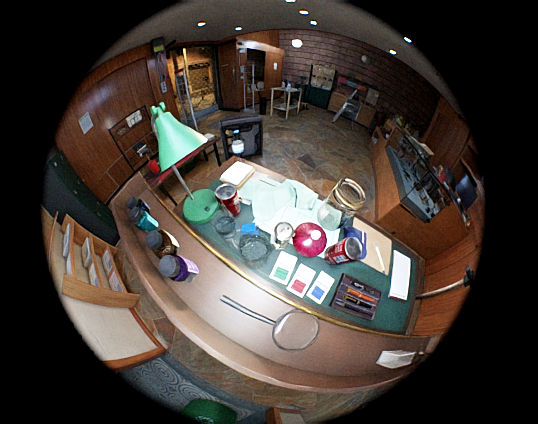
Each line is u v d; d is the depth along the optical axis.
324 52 2.289
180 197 1.464
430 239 0.742
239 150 0.522
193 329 0.112
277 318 0.164
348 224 0.451
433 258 0.741
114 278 0.638
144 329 0.544
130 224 0.238
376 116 3.204
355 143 2.512
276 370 0.092
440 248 0.612
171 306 0.127
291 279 0.349
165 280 0.186
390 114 2.700
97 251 0.663
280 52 2.636
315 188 1.592
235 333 0.148
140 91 0.957
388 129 1.917
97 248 0.665
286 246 0.395
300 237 0.359
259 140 1.707
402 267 0.324
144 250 0.211
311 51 2.490
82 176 0.651
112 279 0.623
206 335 0.117
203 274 0.201
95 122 0.517
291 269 0.365
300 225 0.389
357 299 0.292
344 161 1.993
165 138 0.174
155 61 0.718
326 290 0.325
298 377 0.079
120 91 0.621
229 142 2.156
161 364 0.369
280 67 3.278
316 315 0.148
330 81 3.156
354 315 0.258
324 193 1.553
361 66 1.990
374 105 2.911
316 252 0.341
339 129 2.899
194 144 0.197
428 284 0.621
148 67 0.713
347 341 0.126
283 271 0.361
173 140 0.178
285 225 0.332
